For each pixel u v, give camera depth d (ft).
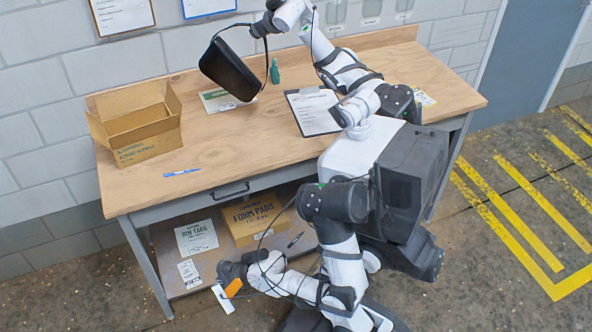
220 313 7.116
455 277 7.635
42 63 5.114
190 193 5.006
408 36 7.301
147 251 7.946
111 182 4.987
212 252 7.203
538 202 8.901
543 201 8.922
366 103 3.445
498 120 10.584
